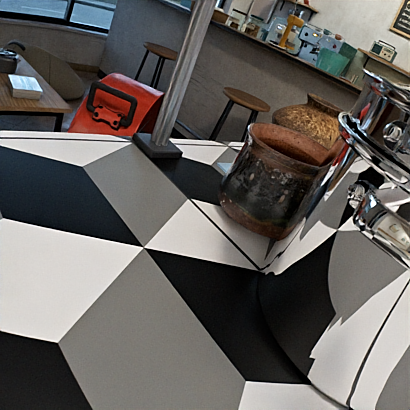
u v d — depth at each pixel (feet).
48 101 5.908
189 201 1.472
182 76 1.594
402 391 0.760
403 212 0.674
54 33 11.424
